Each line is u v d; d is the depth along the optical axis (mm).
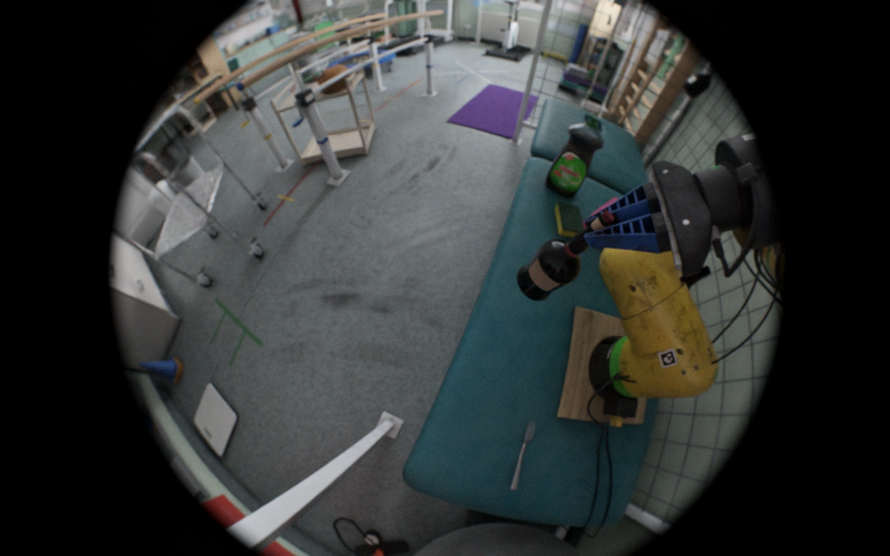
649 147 1090
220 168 837
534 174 691
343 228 1185
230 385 795
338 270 1080
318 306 1000
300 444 725
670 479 347
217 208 1302
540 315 493
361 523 588
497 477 348
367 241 1150
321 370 878
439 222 1203
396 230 1179
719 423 285
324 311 992
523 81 2222
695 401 403
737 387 292
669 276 251
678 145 796
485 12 2653
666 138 873
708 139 557
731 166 86
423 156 1439
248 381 818
